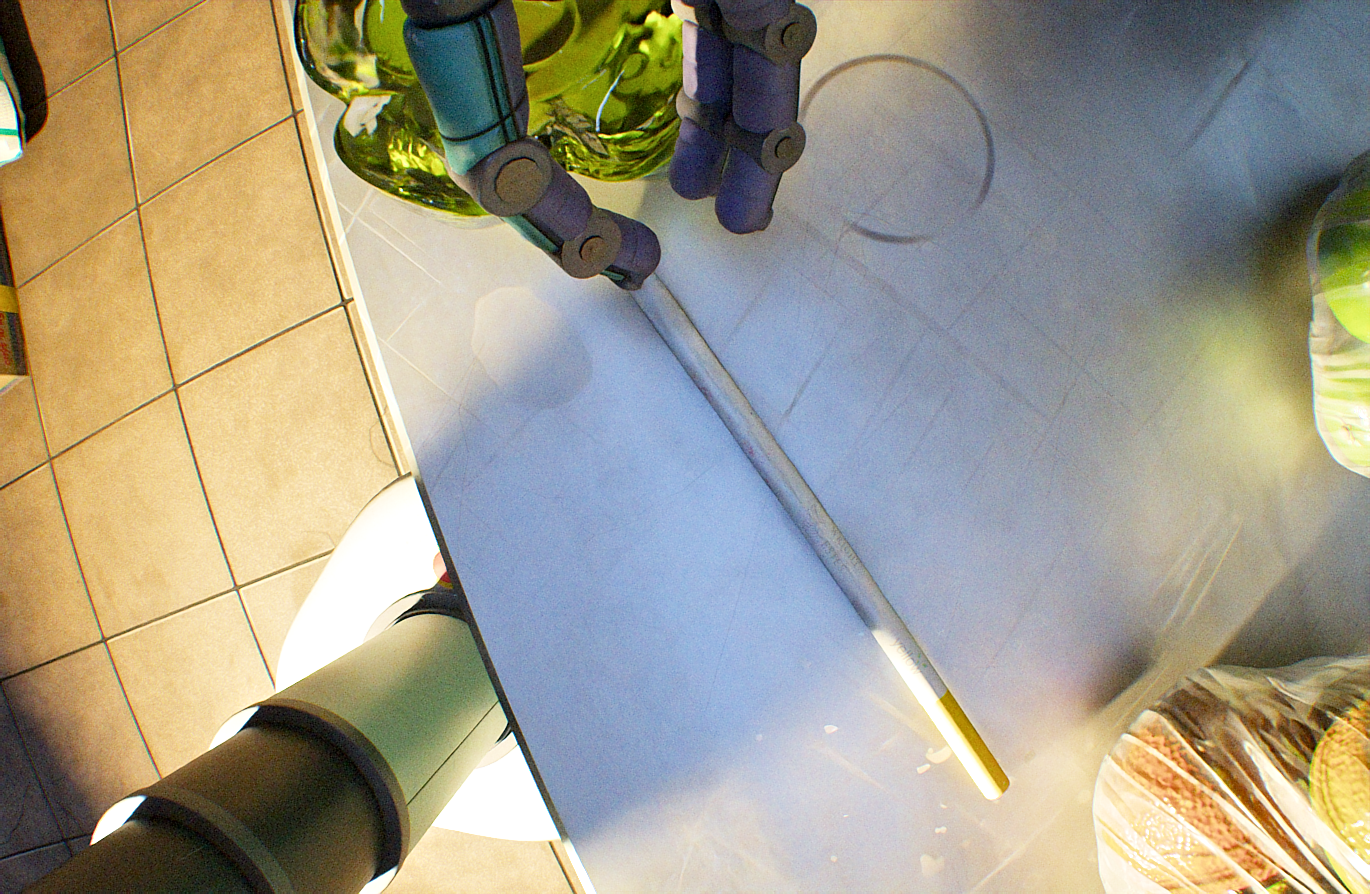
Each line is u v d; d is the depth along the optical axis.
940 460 0.239
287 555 1.139
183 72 1.131
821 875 0.243
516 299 0.243
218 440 1.140
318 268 1.127
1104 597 0.238
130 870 0.312
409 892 1.146
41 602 1.163
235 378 1.137
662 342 0.241
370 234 0.244
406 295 0.244
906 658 0.232
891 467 0.240
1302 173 0.231
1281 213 0.232
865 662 0.241
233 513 1.142
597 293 0.242
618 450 0.243
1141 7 0.232
